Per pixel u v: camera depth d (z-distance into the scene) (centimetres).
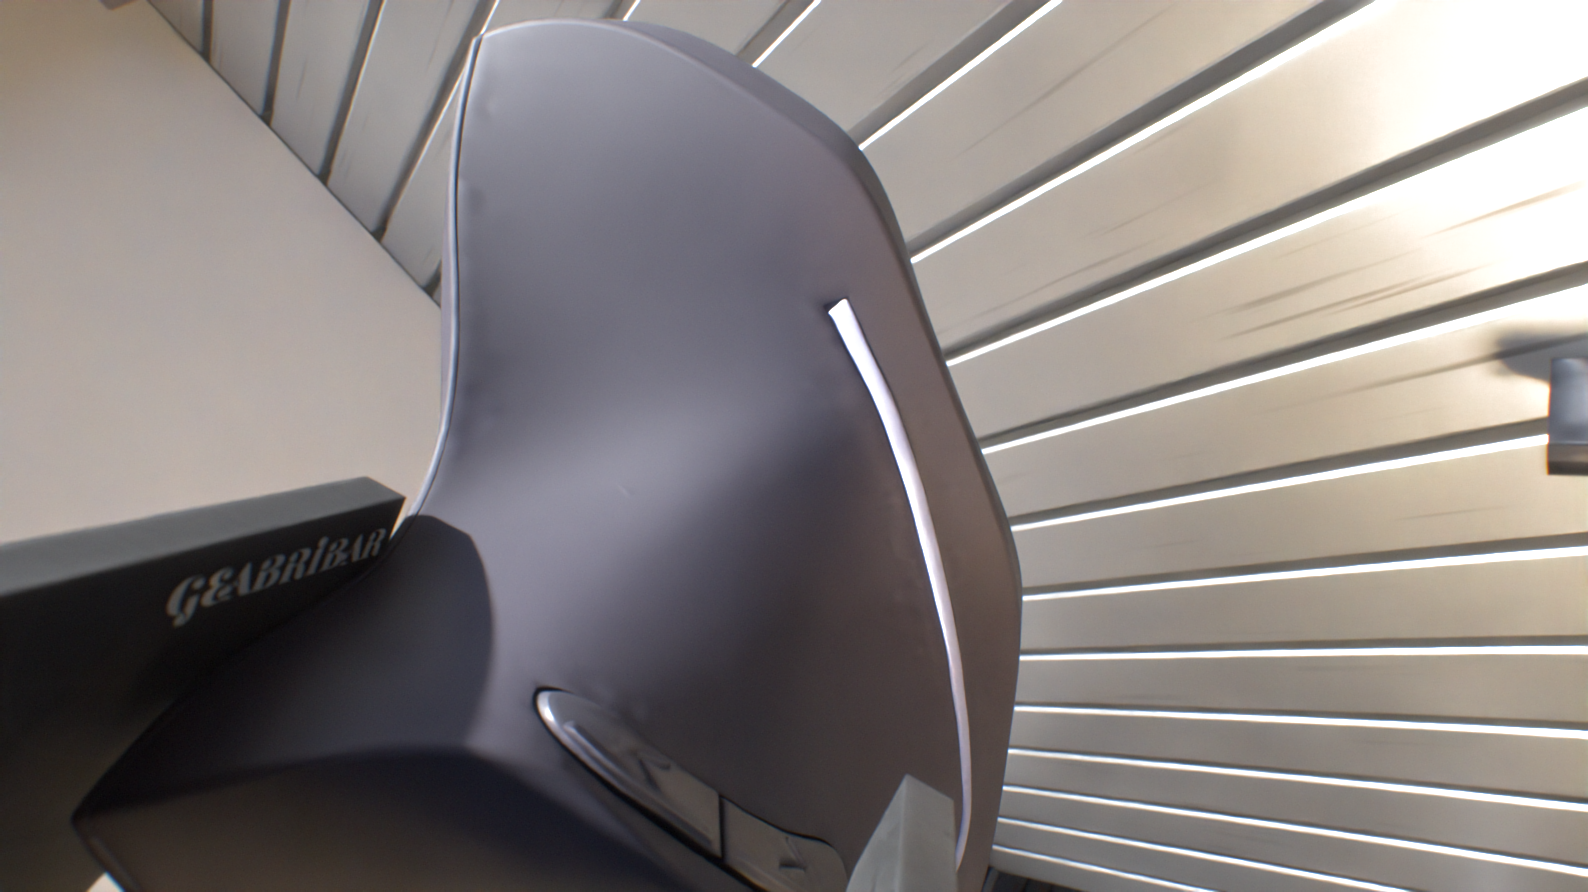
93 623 5.1
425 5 44.9
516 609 7.6
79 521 52.0
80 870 6.1
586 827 6.3
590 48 8.6
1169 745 53.8
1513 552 32.9
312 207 63.4
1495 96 23.8
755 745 8.1
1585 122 23.2
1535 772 39.4
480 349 8.8
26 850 5.5
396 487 62.9
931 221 36.9
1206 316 32.9
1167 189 30.4
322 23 50.8
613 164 8.7
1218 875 61.6
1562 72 22.8
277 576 6.6
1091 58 28.8
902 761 9.6
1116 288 35.1
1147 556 43.5
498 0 41.8
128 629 5.4
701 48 8.7
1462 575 34.5
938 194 35.8
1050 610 51.0
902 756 9.6
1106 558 45.3
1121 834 65.4
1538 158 24.3
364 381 63.1
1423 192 26.3
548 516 8.5
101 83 57.4
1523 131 24.3
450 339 8.8
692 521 8.6
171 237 57.8
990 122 32.4
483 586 7.8
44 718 5.2
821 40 33.8
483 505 8.5
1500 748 39.5
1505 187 25.1
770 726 8.3
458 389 8.7
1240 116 27.6
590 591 7.9
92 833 5.4
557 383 9.0
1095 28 28.1
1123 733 55.8
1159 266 33.9
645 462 8.8
